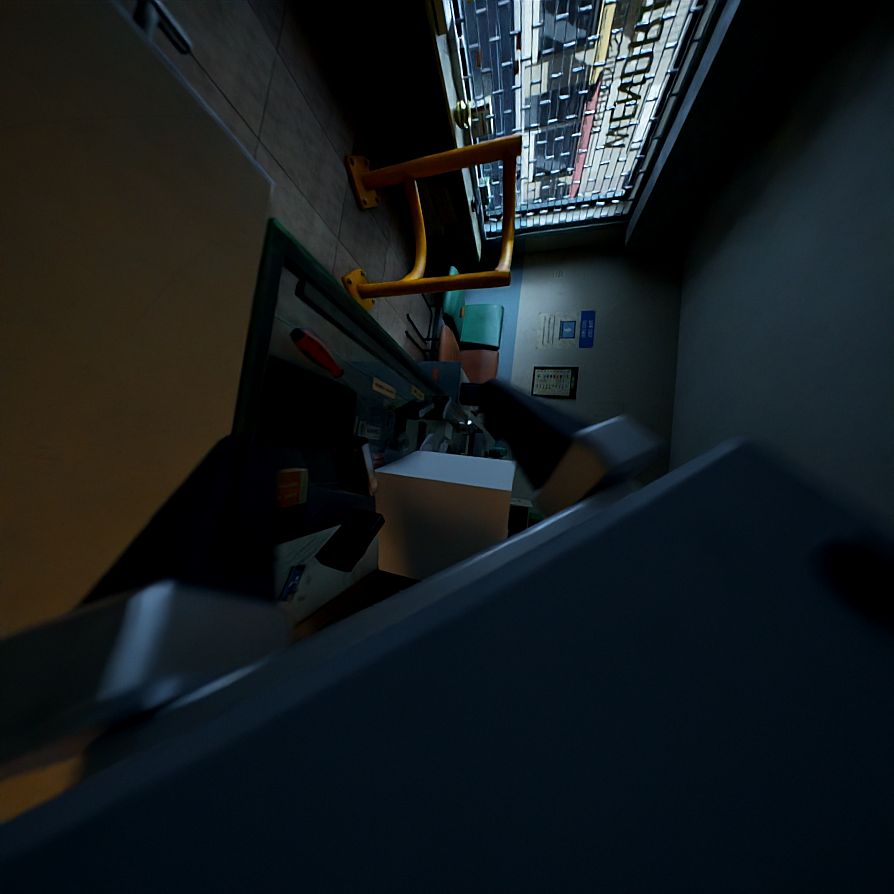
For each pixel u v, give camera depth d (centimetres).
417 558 46.6
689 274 211.0
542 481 6.3
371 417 98.3
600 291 239.2
